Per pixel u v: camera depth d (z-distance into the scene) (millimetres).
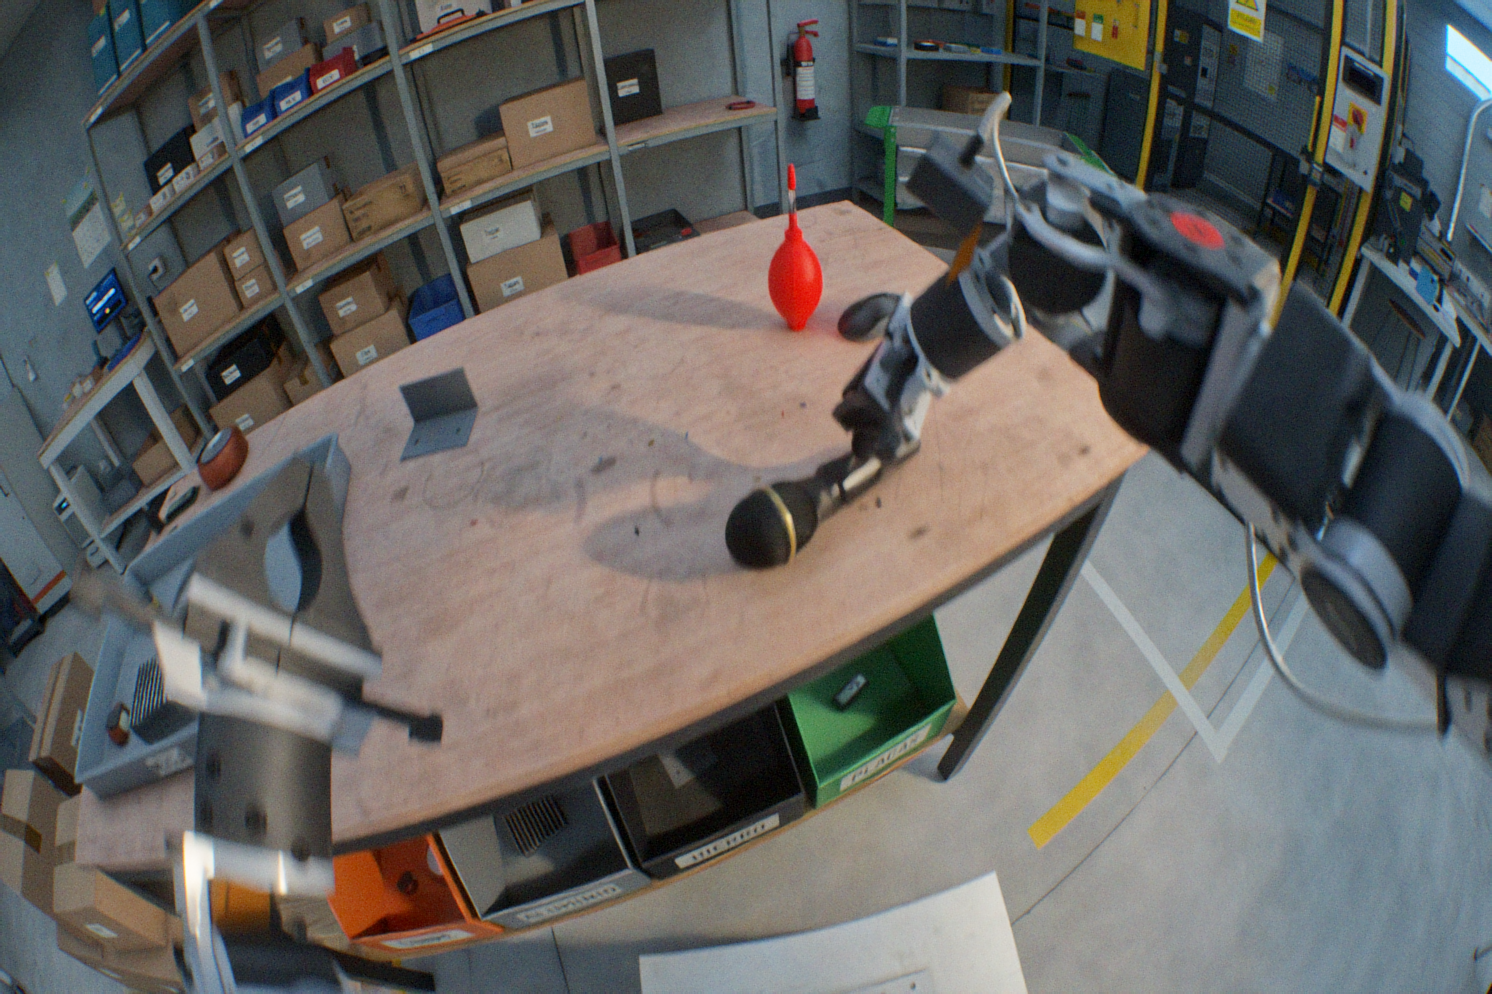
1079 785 941
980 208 239
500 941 849
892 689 969
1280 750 809
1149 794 878
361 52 1533
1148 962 638
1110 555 1318
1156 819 836
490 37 1883
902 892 879
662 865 726
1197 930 635
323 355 2064
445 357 653
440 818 316
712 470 459
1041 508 393
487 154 1883
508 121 1858
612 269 754
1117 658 1117
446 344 677
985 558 382
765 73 2495
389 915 704
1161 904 709
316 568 174
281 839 104
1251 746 852
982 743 1057
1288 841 653
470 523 446
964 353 291
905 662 970
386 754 305
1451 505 61
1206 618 1119
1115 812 878
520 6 1525
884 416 325
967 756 936
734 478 450
